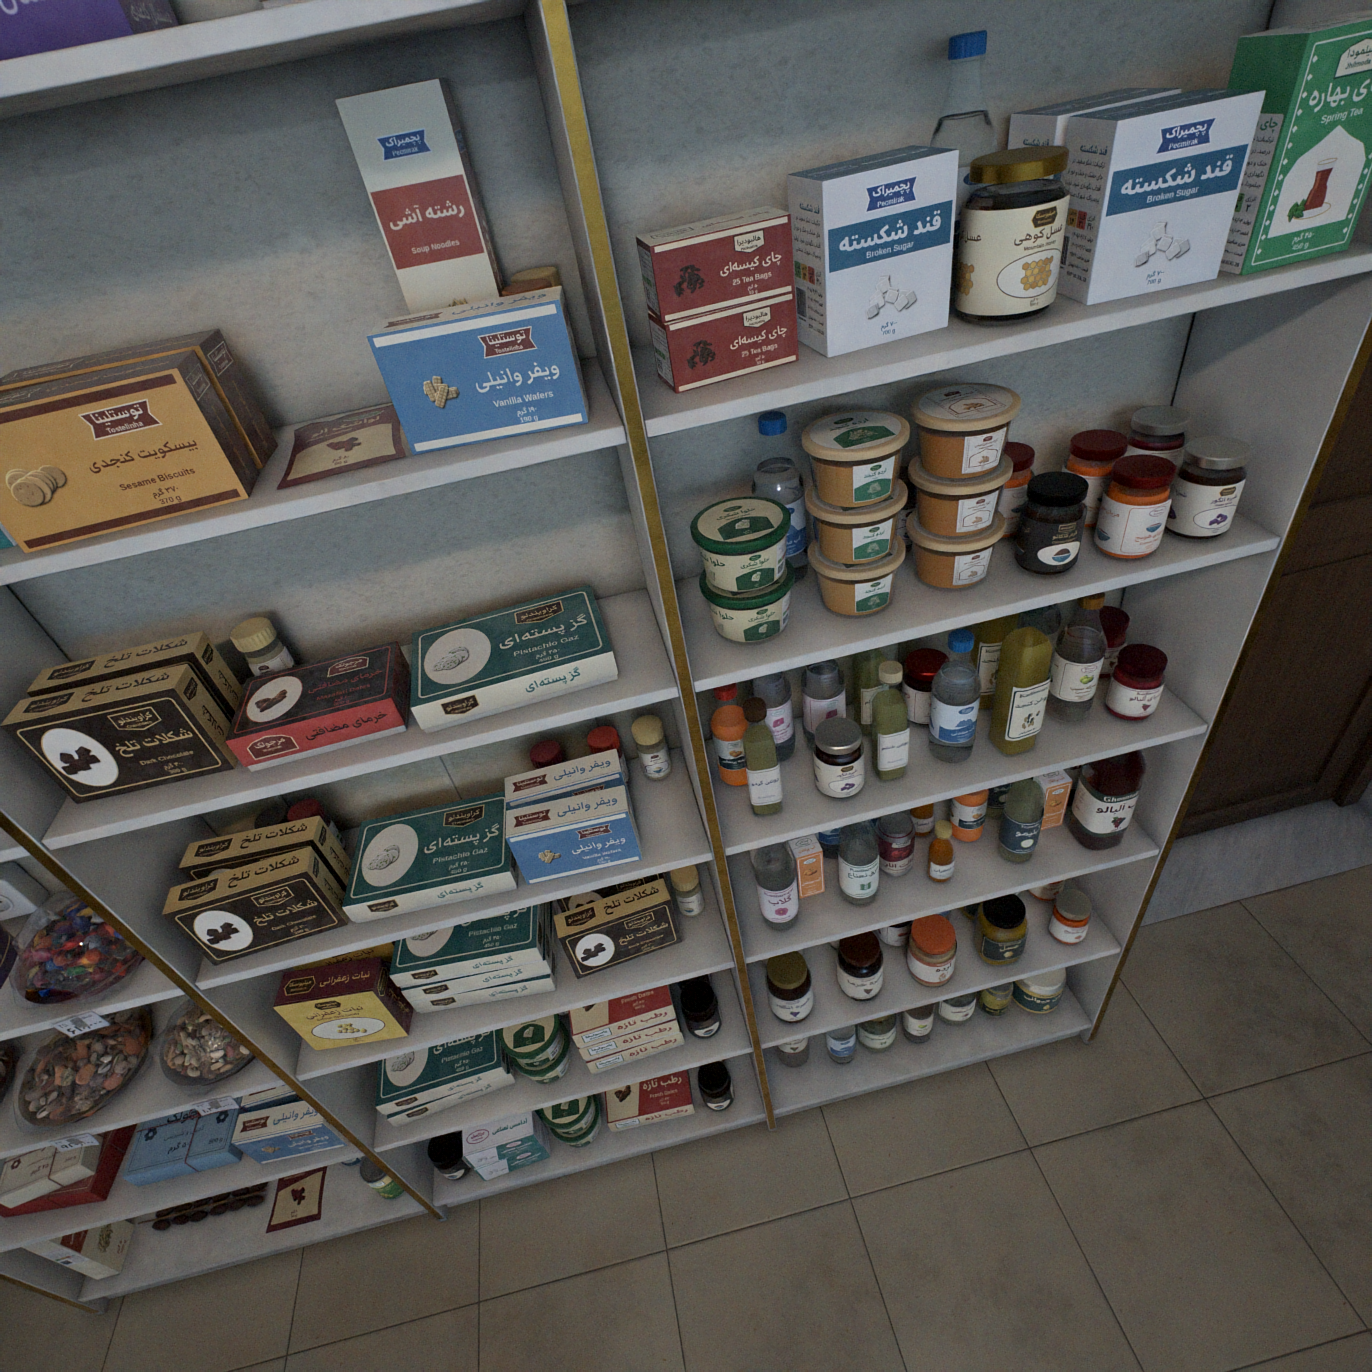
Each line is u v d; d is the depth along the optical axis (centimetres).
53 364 73.2
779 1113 176.3
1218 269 75.2
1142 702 113.9
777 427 90.5
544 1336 153.3
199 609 98.7
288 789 89.4
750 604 89.1
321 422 84.3
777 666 91.9
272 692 93.3
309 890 105.1
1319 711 193.1
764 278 71.0
